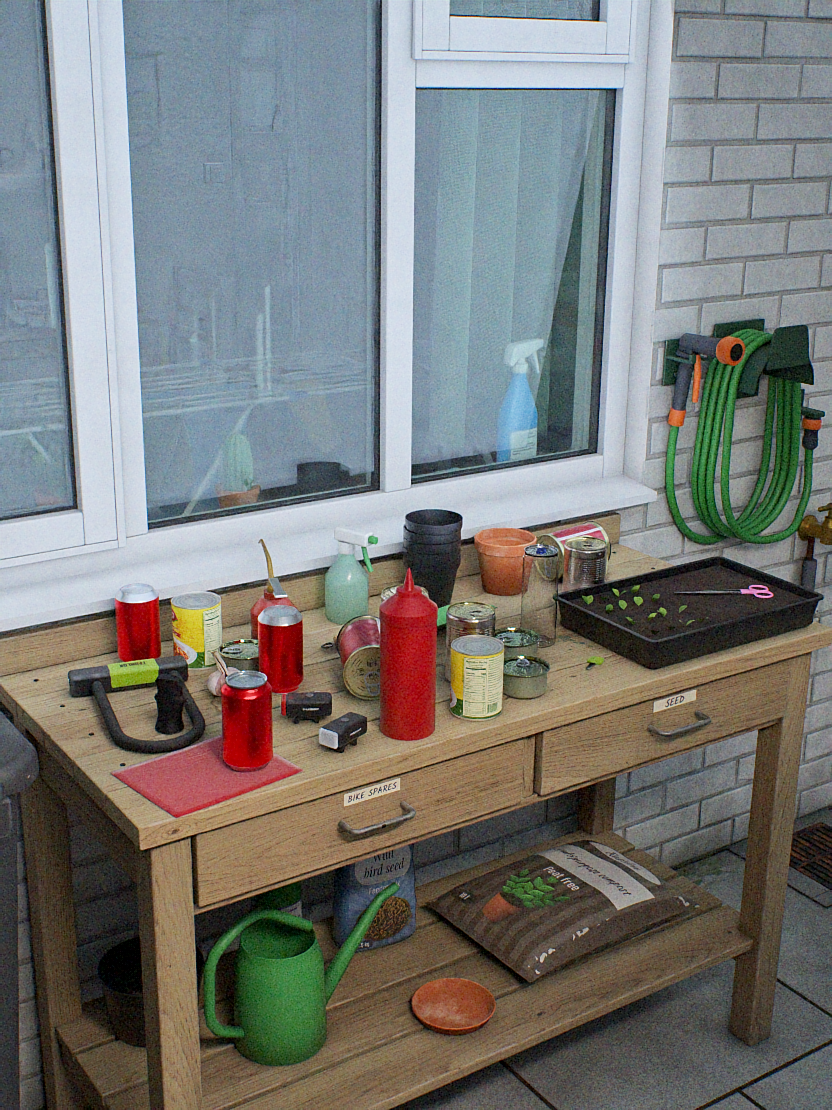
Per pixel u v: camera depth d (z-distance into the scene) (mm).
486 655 2026
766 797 2508
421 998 2409
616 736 2211
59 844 2253
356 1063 2261
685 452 2916
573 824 3027
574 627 2374
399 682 1966
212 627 2209
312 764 1923
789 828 2536
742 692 2351
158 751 1942
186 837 1823
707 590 2439
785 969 2886
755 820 2540
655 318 2766
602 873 2646
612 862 2689
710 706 2316
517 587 2546
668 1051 2640
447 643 2173
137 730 2015
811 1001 2790
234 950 2548
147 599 2184
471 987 2432
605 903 2560
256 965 2215
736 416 2964
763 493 3074
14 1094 1755
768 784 2498
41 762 2182
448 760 2029
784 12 2737
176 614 2201
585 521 2774
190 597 2238
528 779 2149
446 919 2649
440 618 2410
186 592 2252
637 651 2248
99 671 2123
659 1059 2619
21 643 2188
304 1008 2237
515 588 2545
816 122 2862
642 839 3161
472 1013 2379
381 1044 2315
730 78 2706
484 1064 2283
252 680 1884
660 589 2459
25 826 2256
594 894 2576
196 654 2210
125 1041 2296
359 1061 2266
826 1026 2714
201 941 2569
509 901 2564
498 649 2052
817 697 3379
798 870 3238
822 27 2803
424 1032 2336
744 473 3031
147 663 2151
